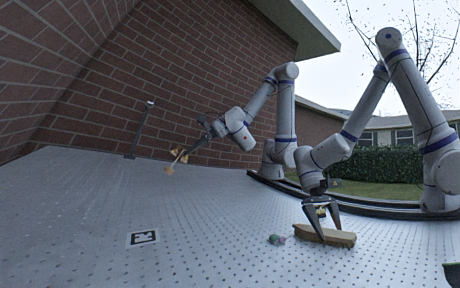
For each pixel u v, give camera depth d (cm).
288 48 202.4
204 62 100.9
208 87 100.1
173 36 78.7
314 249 27.8
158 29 68.2
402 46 72.8
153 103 58.5
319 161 54.6
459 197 45.2
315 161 54.6
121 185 19.3
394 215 49.9
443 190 36.8
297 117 544.7
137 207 16.5
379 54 80.5
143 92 54.0
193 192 38.1
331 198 48.2
